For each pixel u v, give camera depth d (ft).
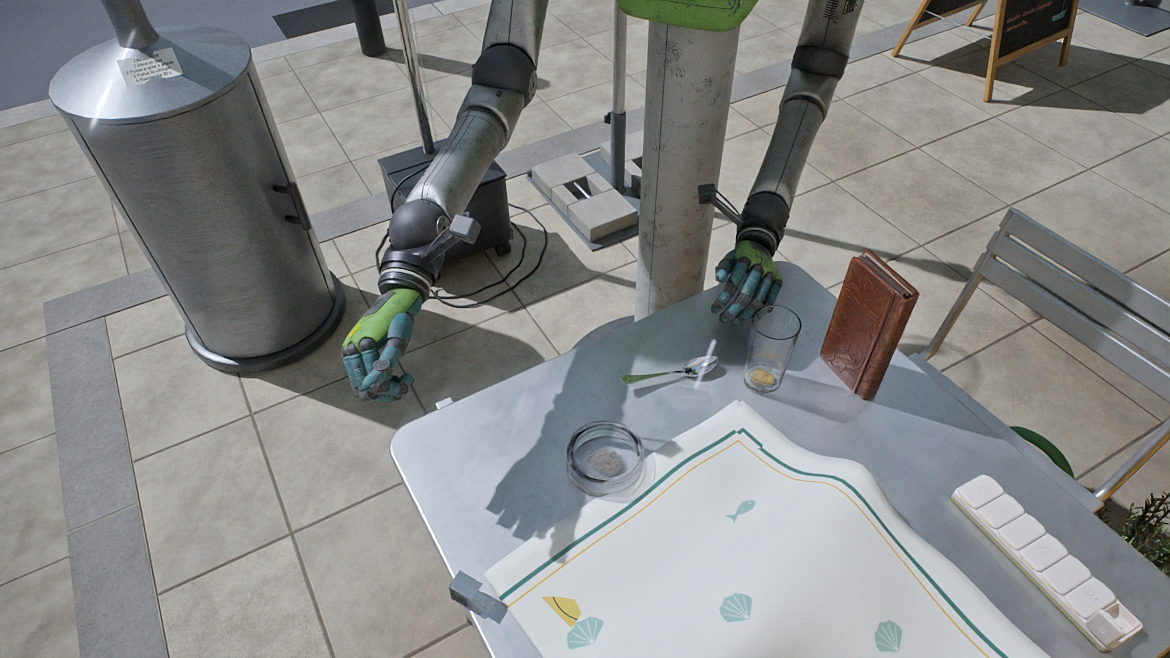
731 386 3.399
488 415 3.322
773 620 2.434
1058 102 9.464
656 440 3.210
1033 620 2.654
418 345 6.933
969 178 8.443
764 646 2.395
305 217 6.001
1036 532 2.807
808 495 2.805
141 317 7.270
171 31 5.475
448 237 2.702
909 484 3.035
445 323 7.115
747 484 3.024
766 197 3.740
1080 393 6.371
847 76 10.027
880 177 8.496
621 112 7.654
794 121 3.949
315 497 5.872
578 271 7.560
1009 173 8.488
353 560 5.506
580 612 2.703
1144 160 8.591
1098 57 10.204
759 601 2.472
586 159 8.830
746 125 9.286
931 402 3.310
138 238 5.826
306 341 6.804
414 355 6.851
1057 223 7.880
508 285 7.460
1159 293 7.148
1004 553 2.821
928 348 4.749
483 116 3.290
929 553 2.718
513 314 7.173
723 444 3.169
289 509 5.805
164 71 5.073
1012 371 6.551
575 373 3.473
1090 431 6.109
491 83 3.451
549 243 7.864
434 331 7.048
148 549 5.616
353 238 7.999
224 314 6.252
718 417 3.277
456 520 2.976
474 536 2.927
